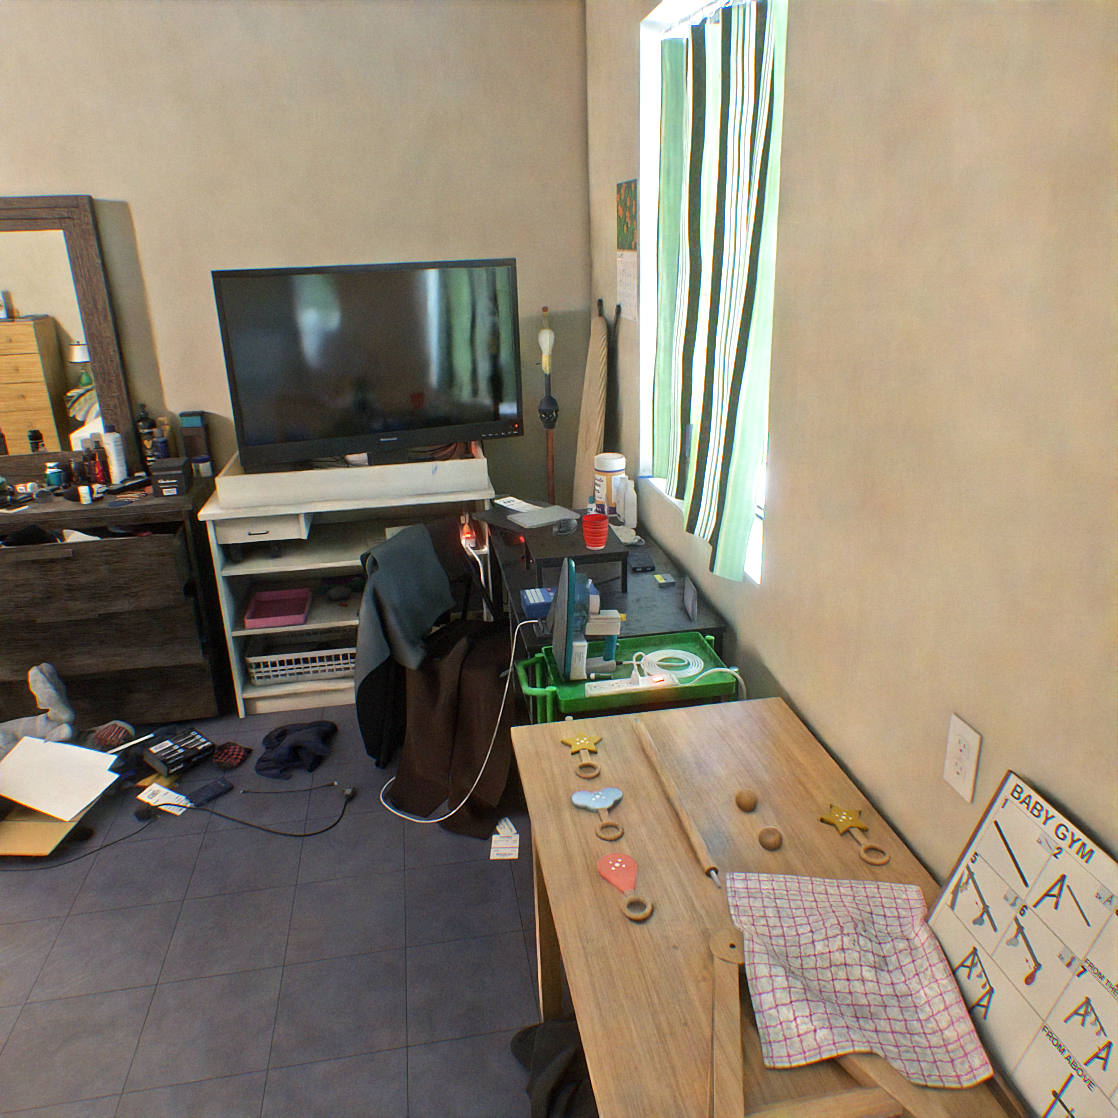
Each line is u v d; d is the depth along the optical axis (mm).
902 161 1363
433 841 2705
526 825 2764
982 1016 1120
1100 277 998
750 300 2000
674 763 1740
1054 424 1089
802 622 1873
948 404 1299
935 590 1374
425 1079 1940
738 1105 1019
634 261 2947
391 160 3394
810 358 1730
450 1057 1990
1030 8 1069
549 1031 1919
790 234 1770
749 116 2057
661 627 2267
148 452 3504
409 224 3478
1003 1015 1092
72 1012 2141
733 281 2202
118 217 3304
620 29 2879
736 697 2037
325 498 3243
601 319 3320
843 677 1707
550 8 3315
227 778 3059
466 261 3257
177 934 2372
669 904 1377
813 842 1504
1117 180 963
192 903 2482
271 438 3212
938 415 1326
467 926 2367
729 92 2066
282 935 2357
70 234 3243
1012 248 1136
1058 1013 1025
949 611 1342
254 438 3192
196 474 3500
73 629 3147
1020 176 1110
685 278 2513
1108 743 1046
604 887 1417
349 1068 1972
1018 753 1210
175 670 3332
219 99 3234
